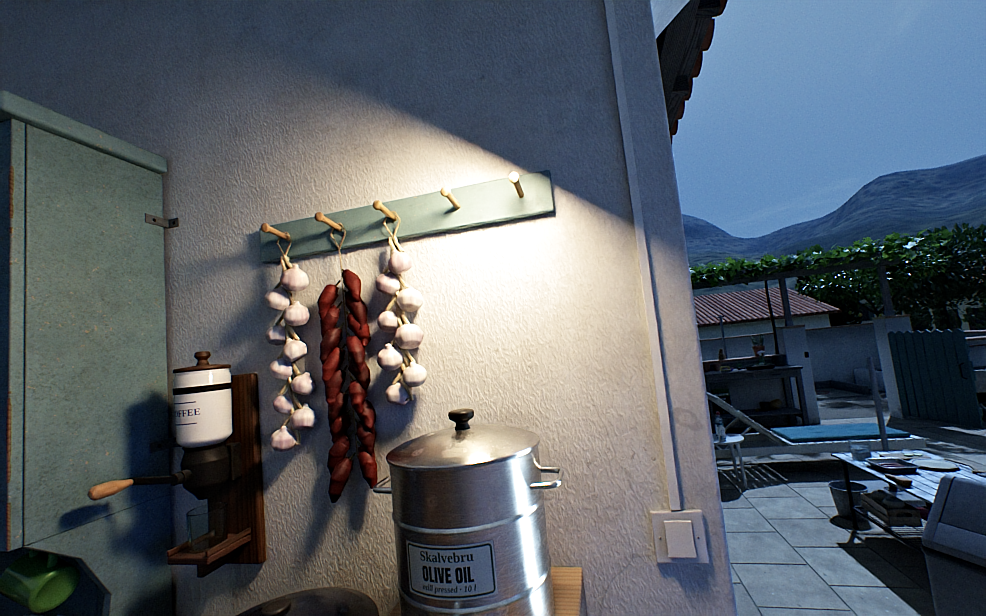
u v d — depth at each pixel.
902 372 5.680
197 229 1.012
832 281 8.080
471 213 0.832
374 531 0.855
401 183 0.894
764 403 5.926
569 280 0.799
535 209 0.803
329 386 0.847
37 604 0.763
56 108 1.152
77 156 0.861
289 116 0.972
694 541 0.712
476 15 0.881
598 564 0.753
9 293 0.739
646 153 0.782
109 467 0.852
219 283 0.986
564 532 0.770
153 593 0.906
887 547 2.711
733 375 5.857
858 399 7.373
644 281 0.758
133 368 0.917
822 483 3.842
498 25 0.868
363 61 0.937
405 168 0.894
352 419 0.883
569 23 0.833
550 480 0.782
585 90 0.817
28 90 1.182
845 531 2.956
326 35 0.964
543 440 0.790
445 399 0.839
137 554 0.885
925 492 2.296
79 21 1.154
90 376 0.838
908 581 2.357
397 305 0.837
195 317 0.996
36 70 1.180
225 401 0.873
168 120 1.057
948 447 4.469
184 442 0.825
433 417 0.842
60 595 0.797
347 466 0.847
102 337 0.866
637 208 0.770
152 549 0.914
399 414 0.859
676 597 0.720
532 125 0.836
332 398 0.849
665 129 0.778
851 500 2.988
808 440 4.106
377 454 0.865
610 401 0.767
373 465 0.831
